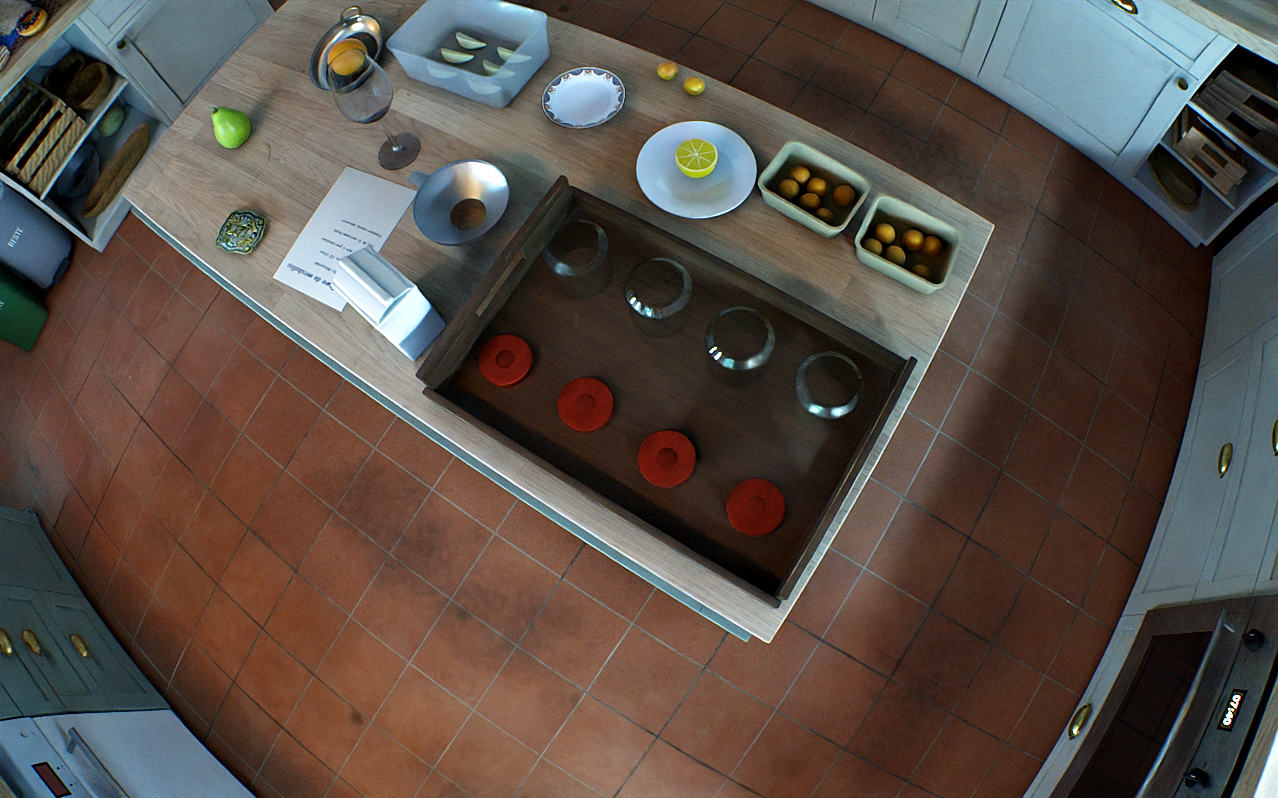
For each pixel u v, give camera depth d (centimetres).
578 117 103.6
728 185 98.6
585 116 103.6
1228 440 130.4
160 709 158.1
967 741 157.5
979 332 184.3
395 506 183.9
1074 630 161.6
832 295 94.2
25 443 200.7
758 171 99.8
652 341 93.5
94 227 207.8
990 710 158.9
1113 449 172.8
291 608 178.7
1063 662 159.7
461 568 178.6
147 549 185.9
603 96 104.4
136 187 111.3
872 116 204.0
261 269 102.4
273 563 182.2
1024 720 157.0
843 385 90.2
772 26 215.8
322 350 97.8
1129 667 128.4
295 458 189.4
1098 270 186.4
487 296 97.8
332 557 181.6
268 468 189.3
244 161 108.8
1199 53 118.6
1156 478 169.2
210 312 204.2
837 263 95.3
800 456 88.4
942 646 164.7
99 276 215.0
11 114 167.5
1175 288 183.0
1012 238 190.7
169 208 108.4
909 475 176.3
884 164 98.9
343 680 173.0
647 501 88.4
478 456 92.2
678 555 87.3
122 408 199.0
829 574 171.8
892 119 203.3
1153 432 172.6
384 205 103.0
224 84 115.6
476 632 174.3
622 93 103.0
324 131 108.4
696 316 93.9
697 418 90.5
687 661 169.1
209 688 173.9
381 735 168.7
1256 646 81.2
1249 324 135.0
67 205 214.5
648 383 92.1
